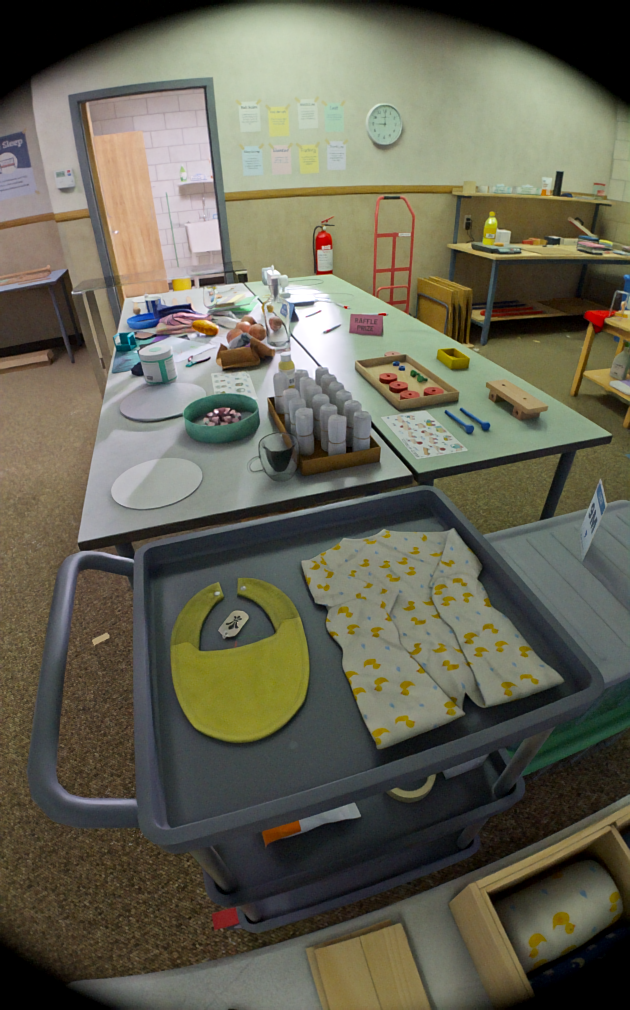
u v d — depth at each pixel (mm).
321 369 1270
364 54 2941
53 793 391
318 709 541
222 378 1553
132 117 5010
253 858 684
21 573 1896
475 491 2244
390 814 731
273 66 2867
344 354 1699
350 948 390
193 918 960
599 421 2800
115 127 5023
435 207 3809
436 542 759
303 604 670
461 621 623
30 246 3887
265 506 979
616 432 2684
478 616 628
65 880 1012
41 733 430
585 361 2935
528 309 4198
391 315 2112
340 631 619
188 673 580
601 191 3864
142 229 5415
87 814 394
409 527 799
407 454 1116
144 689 528
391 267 3781
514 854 459
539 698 536
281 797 463
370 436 1114
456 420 1232
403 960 378
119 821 408
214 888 622
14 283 3699
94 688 1458
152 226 5428
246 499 992
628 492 2196
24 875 1012
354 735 514
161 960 884
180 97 5020
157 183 5566
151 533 936
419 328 1936
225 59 2758
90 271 3381
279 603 667
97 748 1297
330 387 1177
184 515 955
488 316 3804
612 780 1155
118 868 1043
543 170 3817
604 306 4401
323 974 372
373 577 701
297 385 1272
